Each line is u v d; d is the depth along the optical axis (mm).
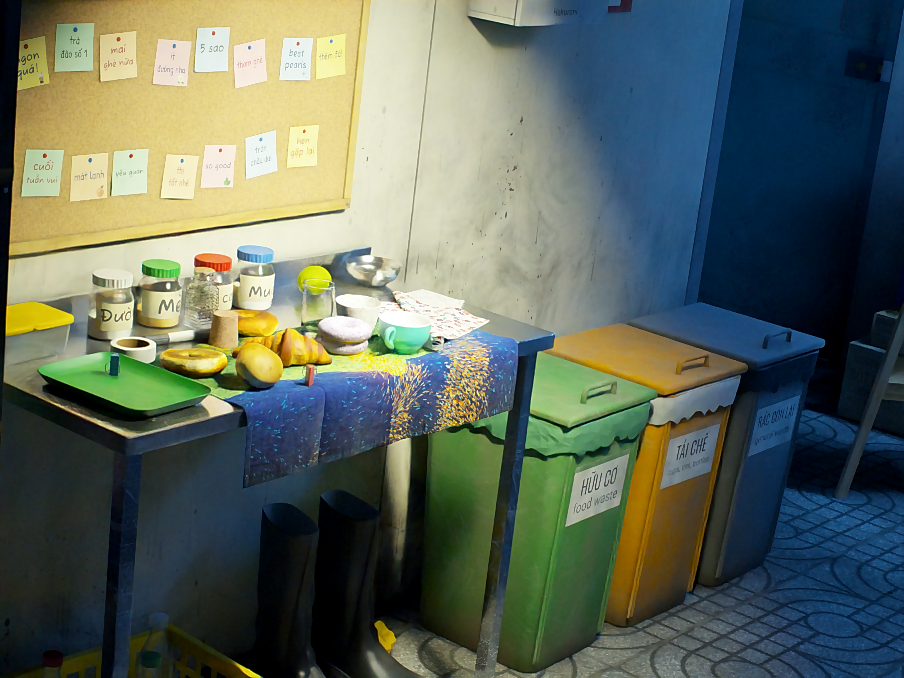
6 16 2450
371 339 3215
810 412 5783
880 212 6096
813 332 6359
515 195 4002
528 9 3640
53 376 2824
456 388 3190
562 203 4147
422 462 4003
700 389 3986
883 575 4566
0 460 3083
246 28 3235
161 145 3155
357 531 3602
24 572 3192
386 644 3842
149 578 3439
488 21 3769
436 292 3879
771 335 4258
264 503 3635
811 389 6024
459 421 3220
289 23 3313
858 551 4701
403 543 4029
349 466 3811
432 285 3862
